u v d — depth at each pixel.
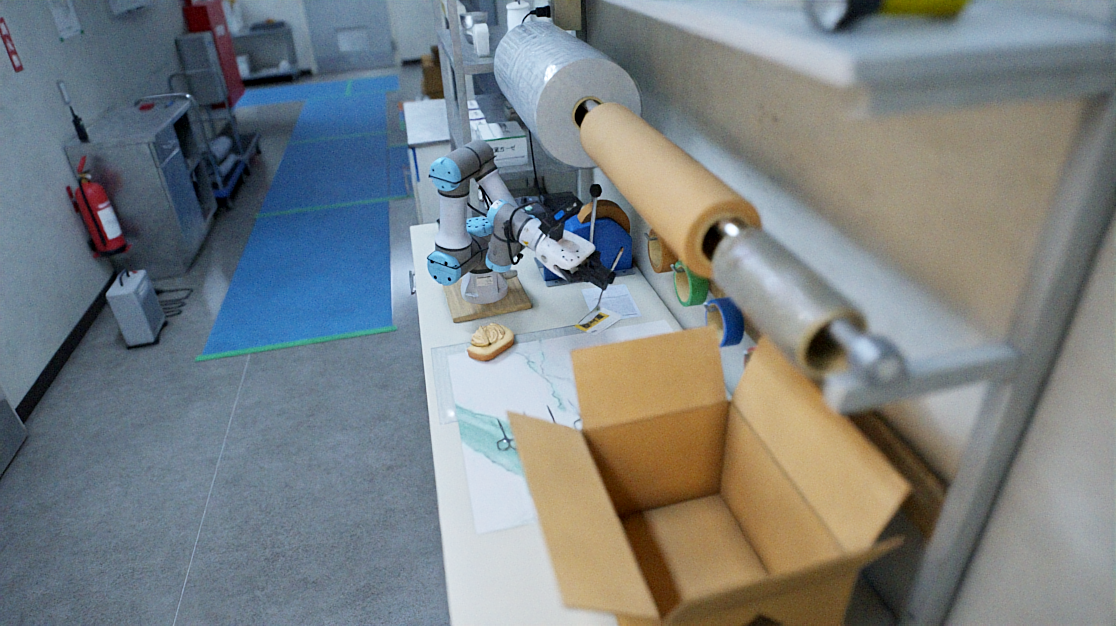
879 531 0.780
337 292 3.615
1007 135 0.668
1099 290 0.596
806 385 0.930
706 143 1.386
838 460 0.856
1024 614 0.737
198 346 3.217
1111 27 0.502
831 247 1.008
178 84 5.357
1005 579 0.759
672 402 1.074
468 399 1.474
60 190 3.334
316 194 4.936
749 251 0.785
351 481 2.396
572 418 1.403
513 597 1.042
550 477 0.893
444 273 1.642
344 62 8.958
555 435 0.990
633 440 1.083
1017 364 0.643
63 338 3.165
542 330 1.702
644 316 1.738
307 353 3.122
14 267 2.858
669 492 1.167
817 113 0.987
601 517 0.871
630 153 1.090
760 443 1.008
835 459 0.861
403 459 2.483
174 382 2.967
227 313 3.475
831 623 0.853
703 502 1.185
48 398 2.902
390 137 6.138
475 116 2.742
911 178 0.816
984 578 0.793
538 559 1.102
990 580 0.783
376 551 2.124
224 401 2.832
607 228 1.877
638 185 1.030
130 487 2.409
